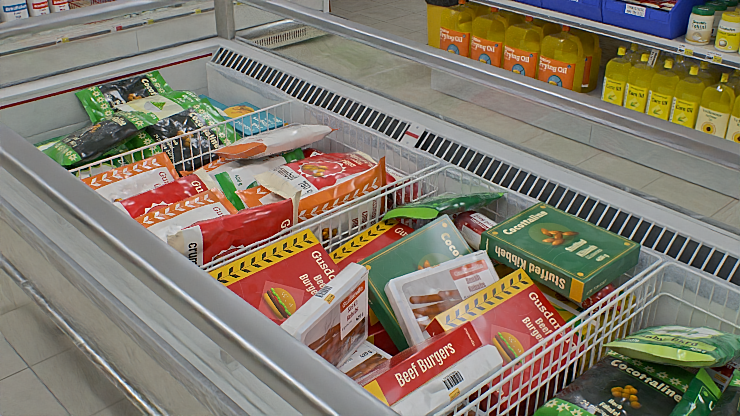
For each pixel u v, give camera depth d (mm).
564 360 1393
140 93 2283
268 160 1956
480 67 1825
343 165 1849
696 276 1473
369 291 1473
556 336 1418
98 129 1994
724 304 1429
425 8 5610
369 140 2027
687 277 1482
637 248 1501
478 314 1384
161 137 2047
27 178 1362
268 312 1413
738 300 1421
